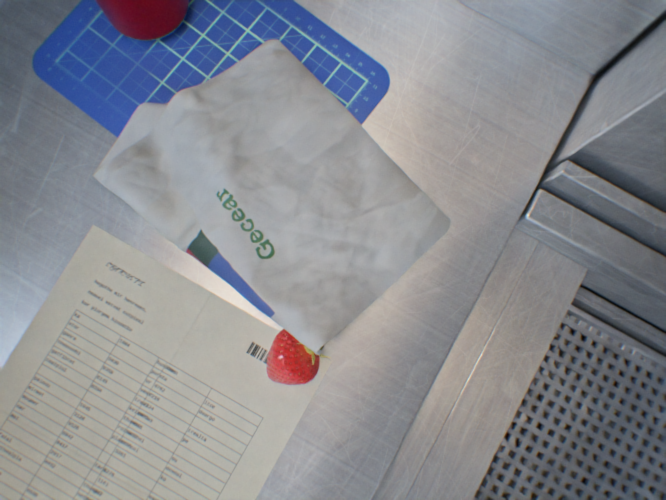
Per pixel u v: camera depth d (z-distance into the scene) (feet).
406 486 1.328
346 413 1.235
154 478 1.201
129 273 1.259
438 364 1.256
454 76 1.351
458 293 1.279
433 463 1.338
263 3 1.351
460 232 1.299
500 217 1.307
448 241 1.295
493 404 1.361
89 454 1.203
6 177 1.280
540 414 1.586
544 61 1.364
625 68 1.176
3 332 1.233
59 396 1.217
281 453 1.218
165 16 1.233
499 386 1.368
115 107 1.303
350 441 1.227
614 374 1.607
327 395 1.238
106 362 1.231
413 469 1.334
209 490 1.202
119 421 1.215
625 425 1.589
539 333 1.389
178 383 1.230
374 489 1.215
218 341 1.245
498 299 1.397
